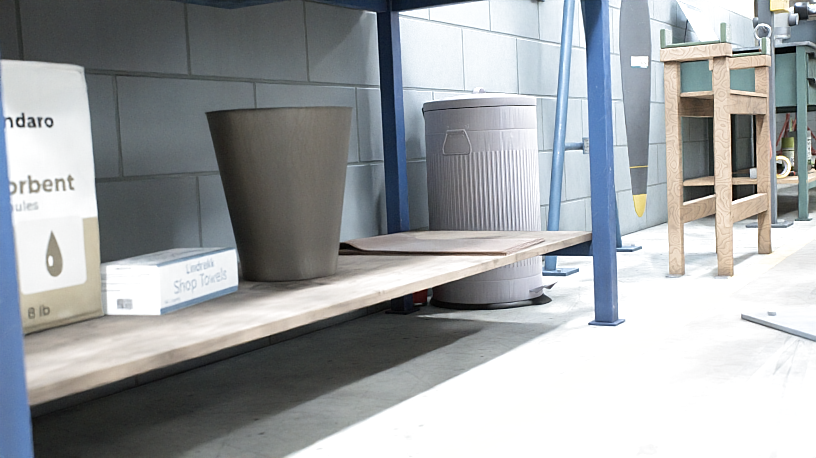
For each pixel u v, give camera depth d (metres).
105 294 1.376
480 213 2.543
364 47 2.546
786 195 6.544
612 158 2.256
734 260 3.313
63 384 0.979
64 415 1.683
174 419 1.622
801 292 2.591
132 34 1.859
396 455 1.374
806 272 2.951
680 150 2.990
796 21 5.019
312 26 2.351
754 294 2.595
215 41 2.058
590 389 1.686
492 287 2.558
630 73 3.314
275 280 1.649
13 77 1.232
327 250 1.680
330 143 1.661
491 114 2.522
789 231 4.183
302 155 1.629
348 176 2.483
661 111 4.835
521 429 1.468
